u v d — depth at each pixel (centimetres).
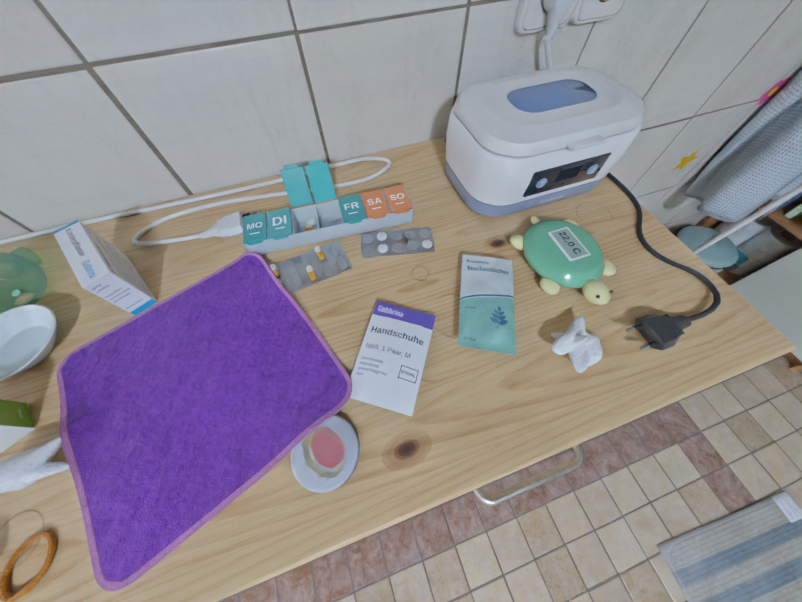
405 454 24.3
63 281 33.9
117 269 29.1
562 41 41.1
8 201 34.9
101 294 27.6
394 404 25.7
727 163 80.3
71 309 32.0
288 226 33.9
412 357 27.6
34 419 26.3
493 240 35.7
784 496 90.3
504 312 28.6
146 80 30.1
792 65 61.5
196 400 26.6
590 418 25.4
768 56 57.0
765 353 28.0
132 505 22.7
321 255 34.1
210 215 38.9
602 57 45.3
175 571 20.9
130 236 37.2
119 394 27.0
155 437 25.1
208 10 27.6
